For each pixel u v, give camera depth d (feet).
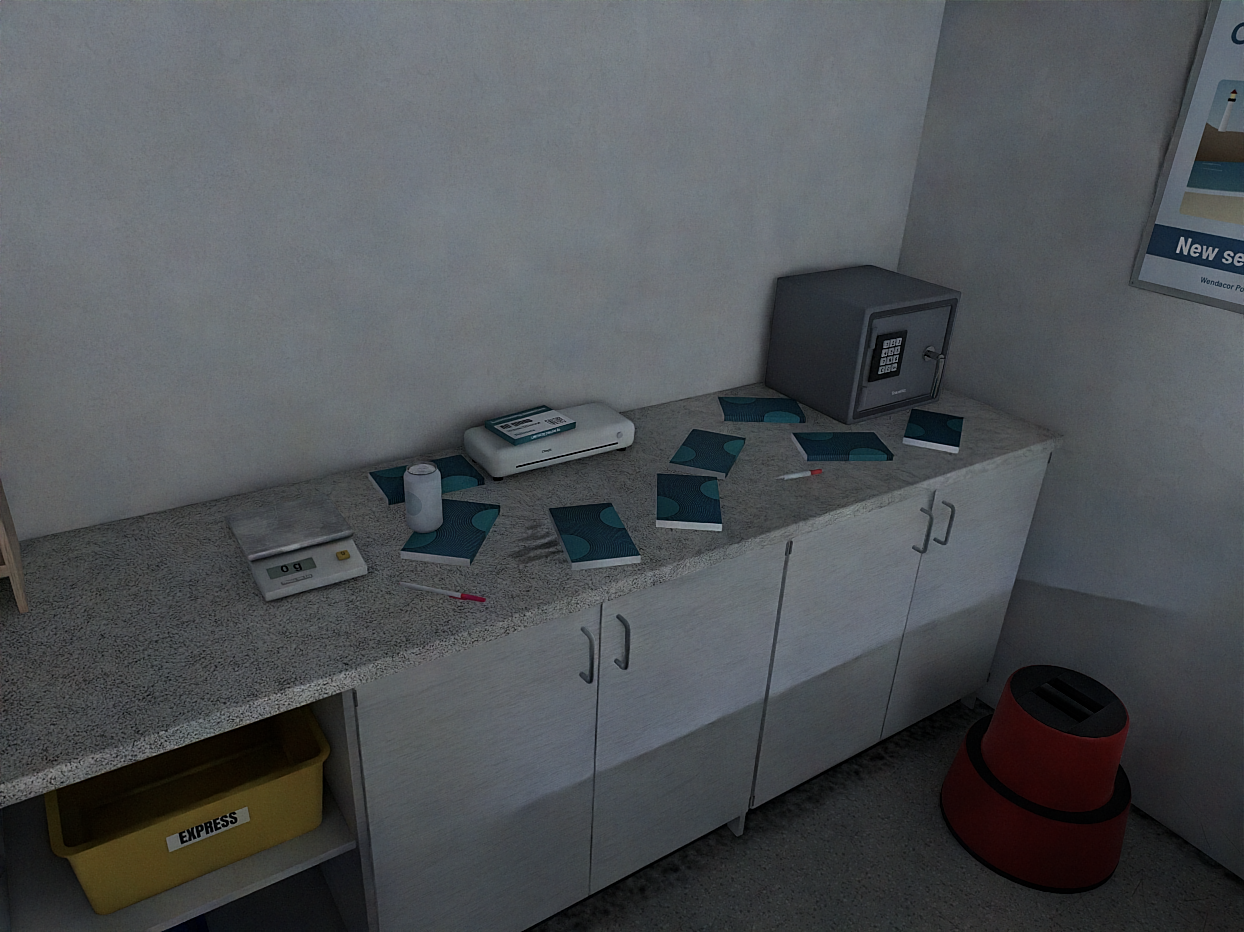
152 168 4.933
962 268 8.060
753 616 6.123
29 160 4.620
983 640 8.193
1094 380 7.267
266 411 5.809
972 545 7.401
